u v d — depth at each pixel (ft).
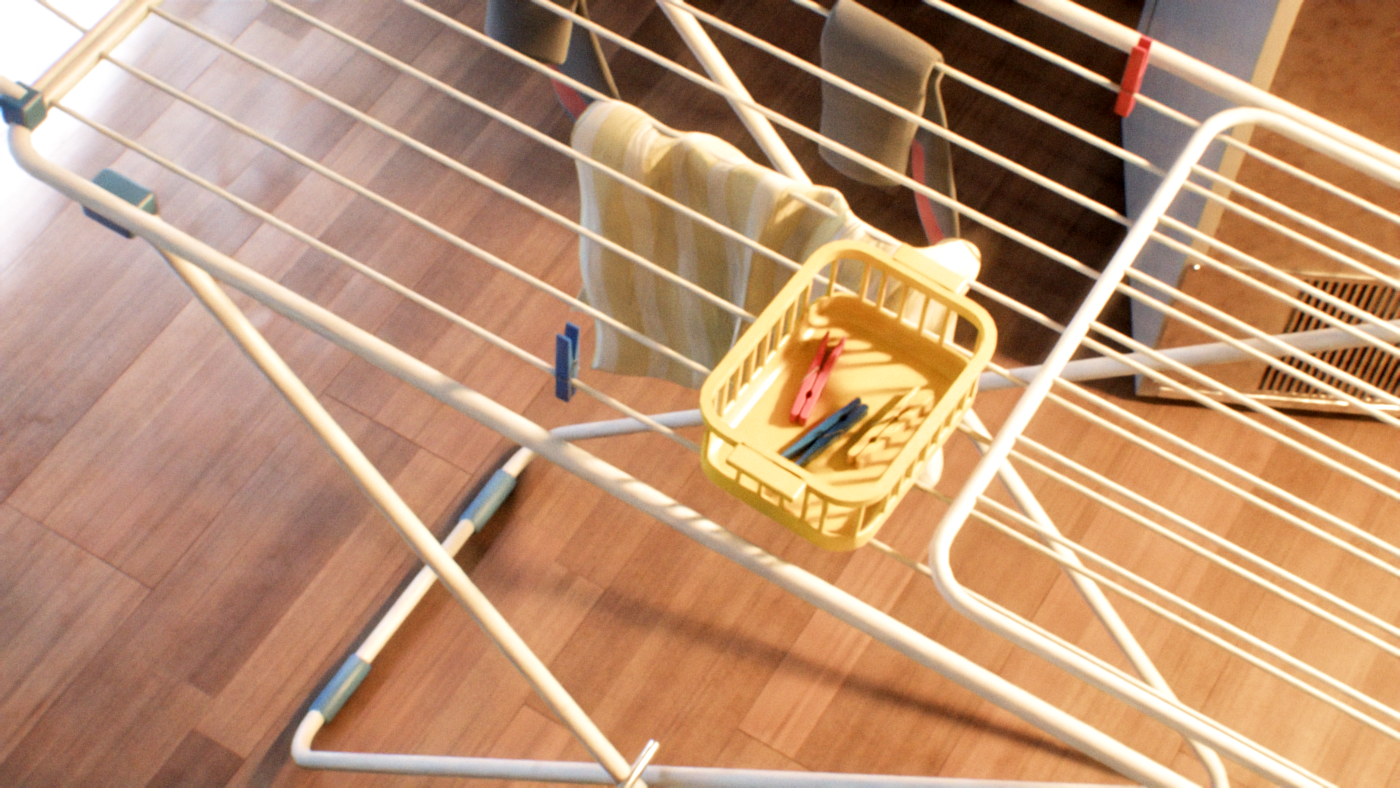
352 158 9.418
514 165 9.446
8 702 8.040
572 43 6.359
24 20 9.710
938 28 9.987
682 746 8.100
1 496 8.478
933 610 8.450
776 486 4.923
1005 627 4.968
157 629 8.225
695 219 5.606
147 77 5.735
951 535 5.090
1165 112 5.872
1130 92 5.866
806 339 5.407
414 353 8.922
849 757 8.115
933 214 6.268
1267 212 8.074
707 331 6.273
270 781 7.939
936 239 6.309
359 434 8.711
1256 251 8.241
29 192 9.229
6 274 9.009
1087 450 8.863
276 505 8.525
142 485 8.537
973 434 5.312
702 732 8.133
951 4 10.067
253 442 8.665
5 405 8.689
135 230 5.495
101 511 8.469
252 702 8.094
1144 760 4.882
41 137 9.382
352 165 9.398
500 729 8.094
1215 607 8.526
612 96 6.412
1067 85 9.855
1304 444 8.937
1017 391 8.991
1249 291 8.409
